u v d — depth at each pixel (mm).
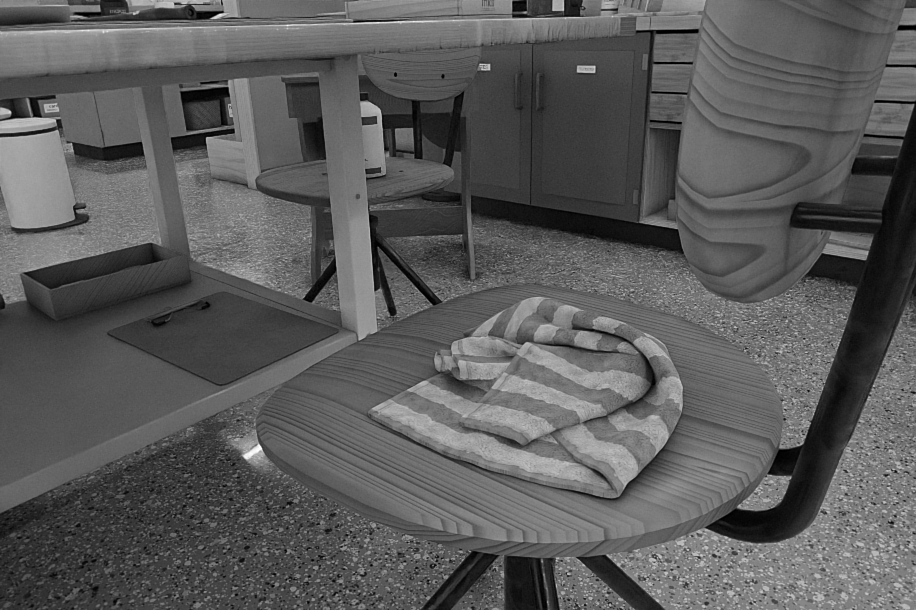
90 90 804
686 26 2112
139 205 3299
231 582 1029
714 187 283
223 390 1027
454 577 667
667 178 2510
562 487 457
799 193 354
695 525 438
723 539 1084
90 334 1232
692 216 288
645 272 2229
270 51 517
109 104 4392
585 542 417
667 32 2264
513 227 2761
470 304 771
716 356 630
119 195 3515
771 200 327
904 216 322
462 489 460
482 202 2948
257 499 1209
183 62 469
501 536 420
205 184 3707
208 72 907
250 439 1387
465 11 884
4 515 1188
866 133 1896
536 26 754
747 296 351
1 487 821
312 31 541
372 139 1441
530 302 636
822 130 346
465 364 564
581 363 569
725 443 503
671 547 1071
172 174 1542
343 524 1142
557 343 594
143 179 3882
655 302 1992
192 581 1033
